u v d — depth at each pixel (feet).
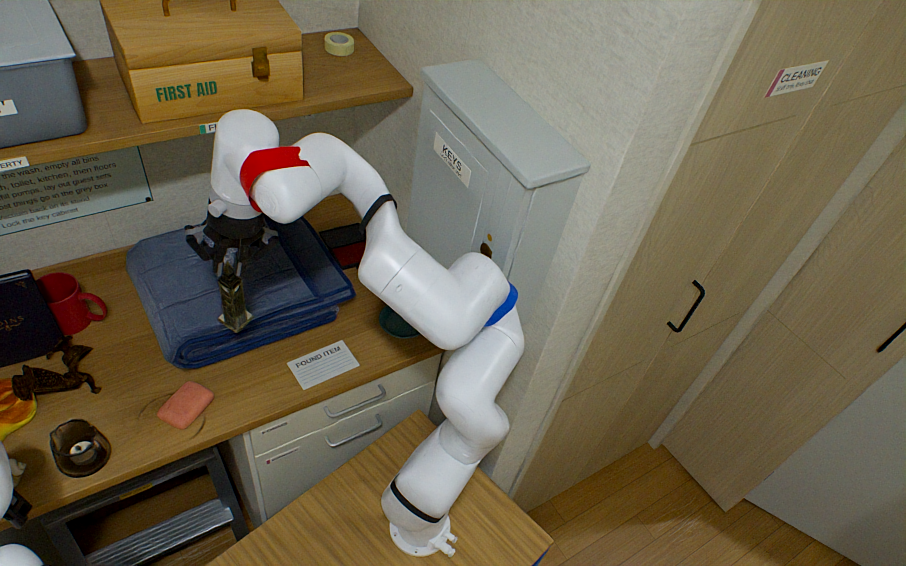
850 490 6.622
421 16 3.549
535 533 4.475
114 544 5.244
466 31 3.249
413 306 2.571
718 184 3.576
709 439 7.133
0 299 3.519
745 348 6.271
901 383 5.561
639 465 7.602
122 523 6.103
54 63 2.750
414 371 4.725
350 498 4.389
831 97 3.574
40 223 3.977
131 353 4.101
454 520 4.427
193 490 6.433
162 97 3.147
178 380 4.041
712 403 6.896
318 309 4.338
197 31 3.093
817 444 6.463
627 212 3.005
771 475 7.067
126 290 4.407
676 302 4.633
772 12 2.648
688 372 6.377
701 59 2.439
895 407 5.740
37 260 4.155
